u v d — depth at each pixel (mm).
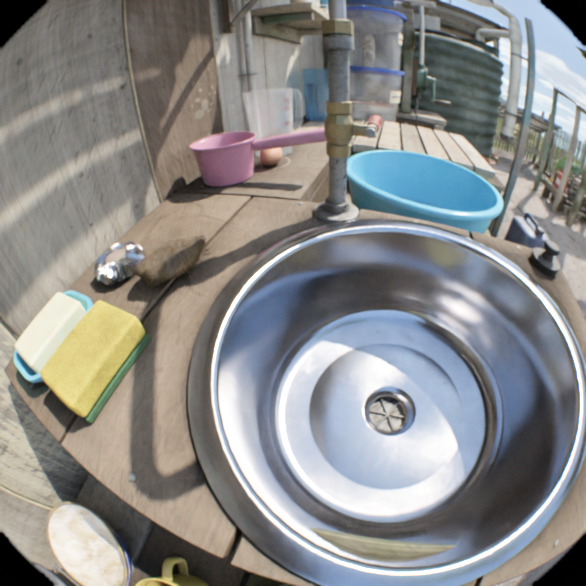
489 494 180
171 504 134
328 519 209
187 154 495
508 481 172
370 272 382
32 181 216
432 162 584
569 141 2703
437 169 587
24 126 172
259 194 438
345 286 388
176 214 410
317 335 399
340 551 118
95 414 173
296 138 423
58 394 153
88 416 167
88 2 131
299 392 344
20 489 177
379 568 99
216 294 274
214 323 242
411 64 1012
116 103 297
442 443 277
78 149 268
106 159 321
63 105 214
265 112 752
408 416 317
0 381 195
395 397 343
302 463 275
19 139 173
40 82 160
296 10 451
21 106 152
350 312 415
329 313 404
